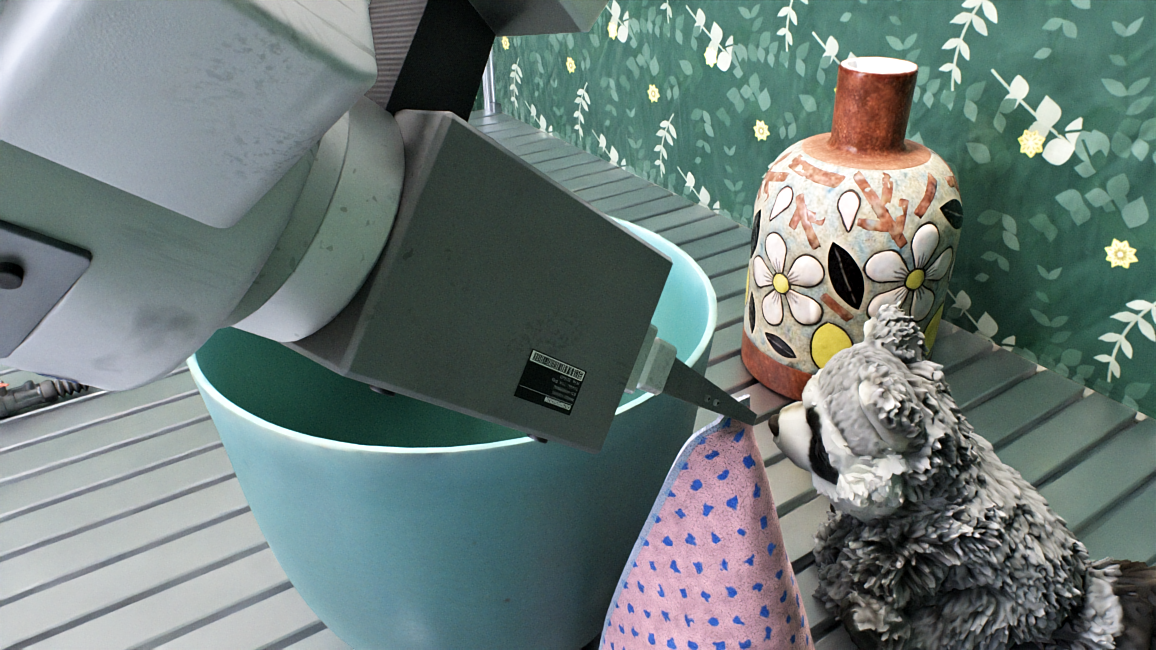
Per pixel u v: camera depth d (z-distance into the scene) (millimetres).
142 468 711
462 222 179
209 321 136
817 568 607
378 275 169
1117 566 537
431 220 173
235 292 135
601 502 403
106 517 659
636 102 1282
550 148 1465
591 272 210
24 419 780
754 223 777
